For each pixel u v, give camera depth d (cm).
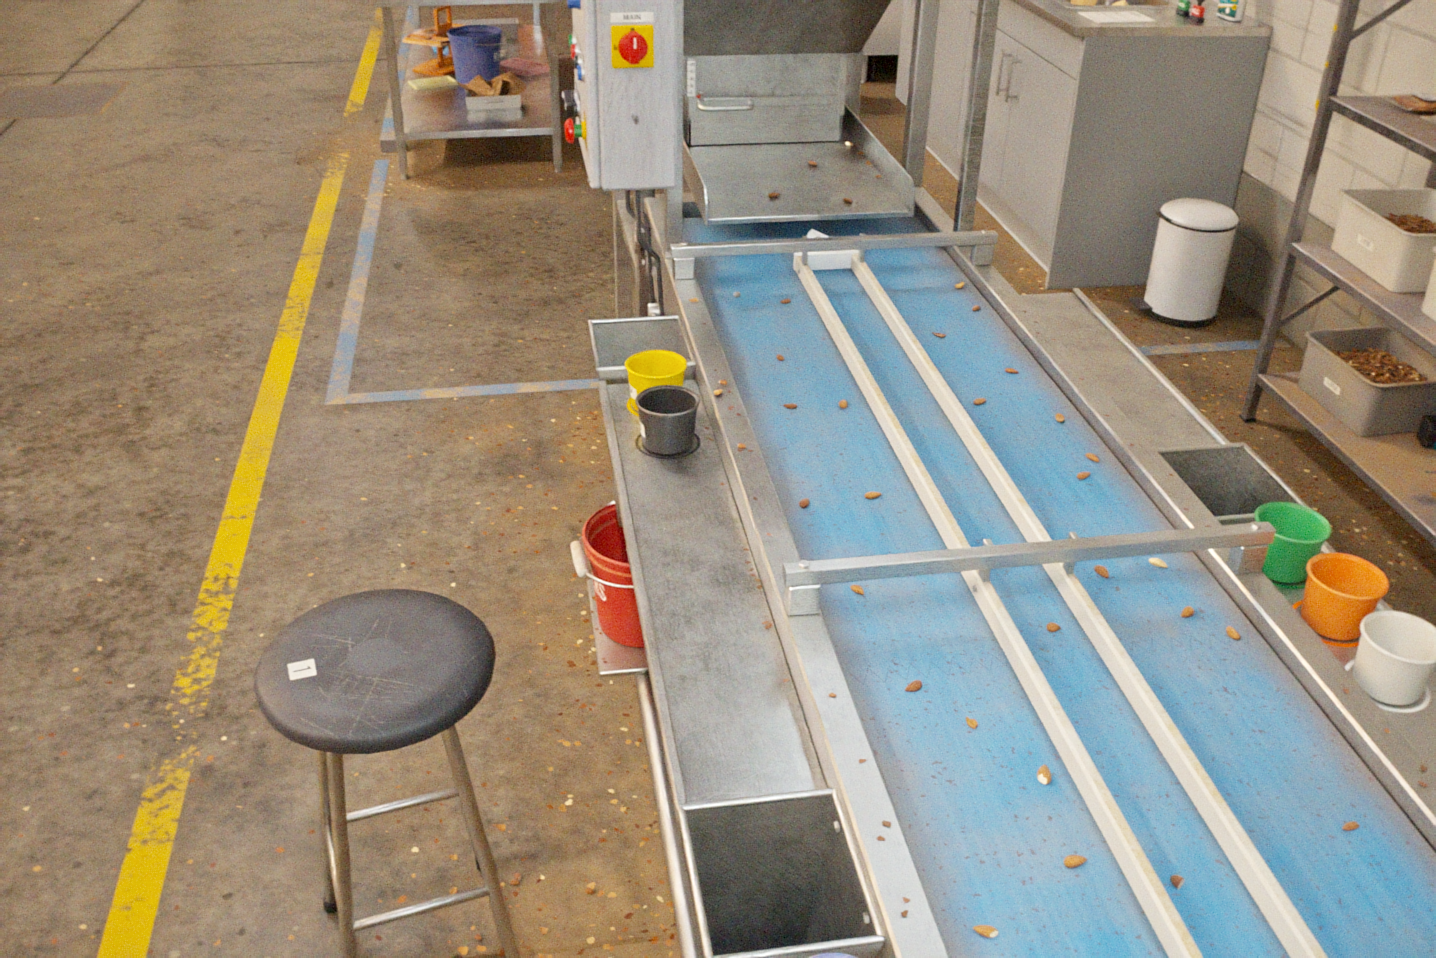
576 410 370.8
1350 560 151.4
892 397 194.3
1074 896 114.1
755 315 218.6
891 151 584.7
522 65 619.2
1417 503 306.2
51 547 307.7
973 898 113.8
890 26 672.3
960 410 184.5
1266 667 141.6
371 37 759.7
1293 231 341.7
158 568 301.3
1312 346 348.4
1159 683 139.1
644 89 201.9
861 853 115.6
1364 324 382.2
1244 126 431.9
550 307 431.4
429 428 360.4
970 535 163.0
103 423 359.7
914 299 225.6
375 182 536.5
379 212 506.2
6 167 550.4
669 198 228.2
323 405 370.8
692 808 121.6
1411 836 120.3
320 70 693.0
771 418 188.0
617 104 202.4
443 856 229.0
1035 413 190.9
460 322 420.2
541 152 574.1
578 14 209.7
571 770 248.1
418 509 325.2
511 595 295.4
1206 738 131.8
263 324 416.7
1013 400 194.2
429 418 365.3
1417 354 345.6
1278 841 119.8
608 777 246.7
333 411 367.8
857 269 231.8
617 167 207.8
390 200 518.2
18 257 463.1
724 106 272.0
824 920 124.7
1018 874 116.2
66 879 221.8
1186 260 416.6
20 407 366.8
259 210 506.8
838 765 124.3
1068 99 422.7
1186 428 191.6
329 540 312.7
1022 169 465.6
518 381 385.5
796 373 200.5
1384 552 316.3
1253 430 368.4
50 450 346.5
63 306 426.9
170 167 551.2
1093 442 183.8
